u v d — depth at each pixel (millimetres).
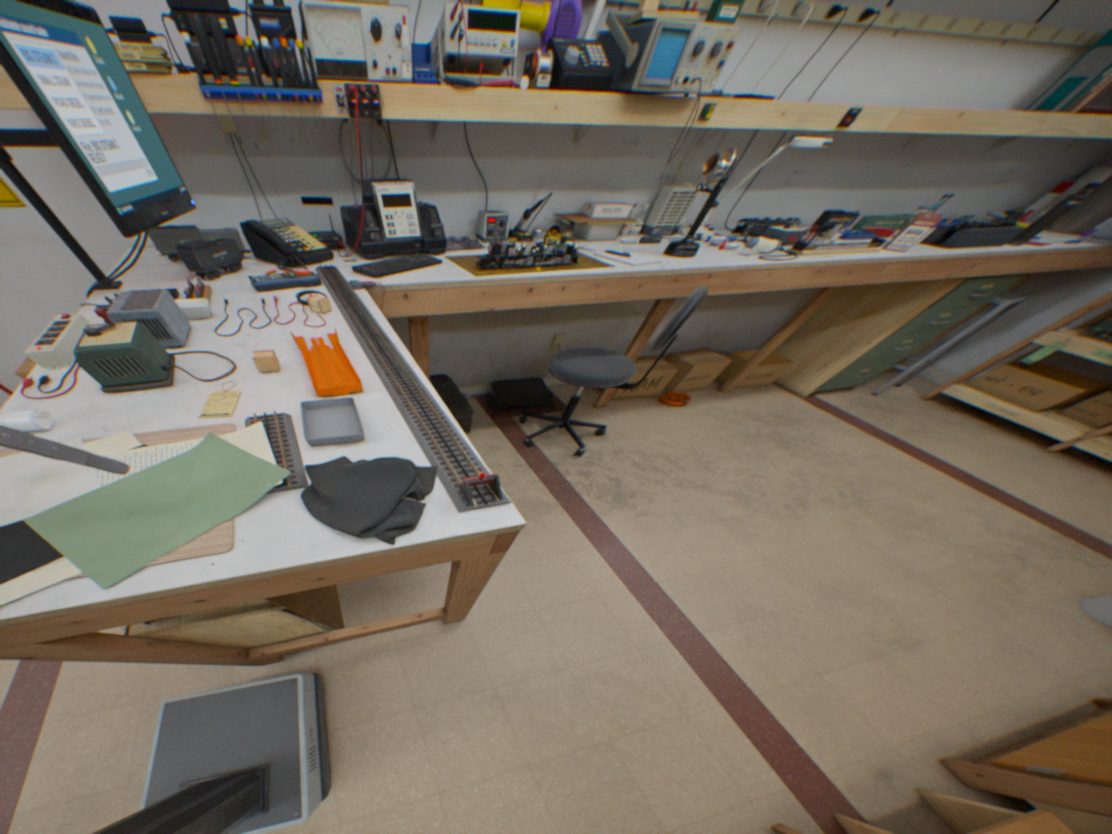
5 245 1126
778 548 1474
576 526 1531
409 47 853
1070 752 865
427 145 1136
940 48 1207
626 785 939
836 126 1168
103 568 365
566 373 1450
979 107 1401
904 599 1326
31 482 444
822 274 1340
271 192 1154
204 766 764
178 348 711
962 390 2153
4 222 1078
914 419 2147
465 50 872
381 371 648
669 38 871
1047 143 1599
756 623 1251
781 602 1308
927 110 1187
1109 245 1561
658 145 1276
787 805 918
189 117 975
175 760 770
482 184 1263
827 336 2103
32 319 1327
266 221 1078
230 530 402
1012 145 1571
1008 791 878
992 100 1388
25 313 1305
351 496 418
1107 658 1192
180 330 709
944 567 1427
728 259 1259
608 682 1110
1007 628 1257
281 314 840
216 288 951
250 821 706
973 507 1657
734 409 2181
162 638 634
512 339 1922
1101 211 1611
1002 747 1014
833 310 2043
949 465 1860
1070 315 1772
